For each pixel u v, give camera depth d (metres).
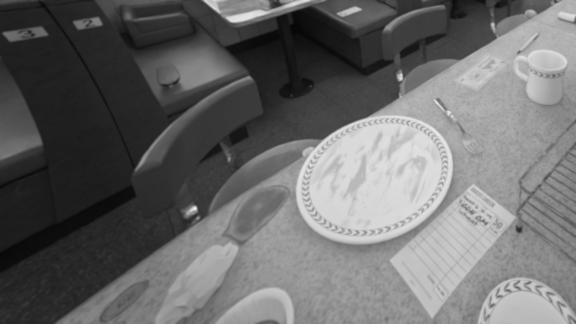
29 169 1.661
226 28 3.031
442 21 1.519
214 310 0.476
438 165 0.628
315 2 2.295
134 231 1.773
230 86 1.011
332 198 0.580
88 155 1.730
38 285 1.695
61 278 1.691
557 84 0.783
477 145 0.687
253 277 0.496
